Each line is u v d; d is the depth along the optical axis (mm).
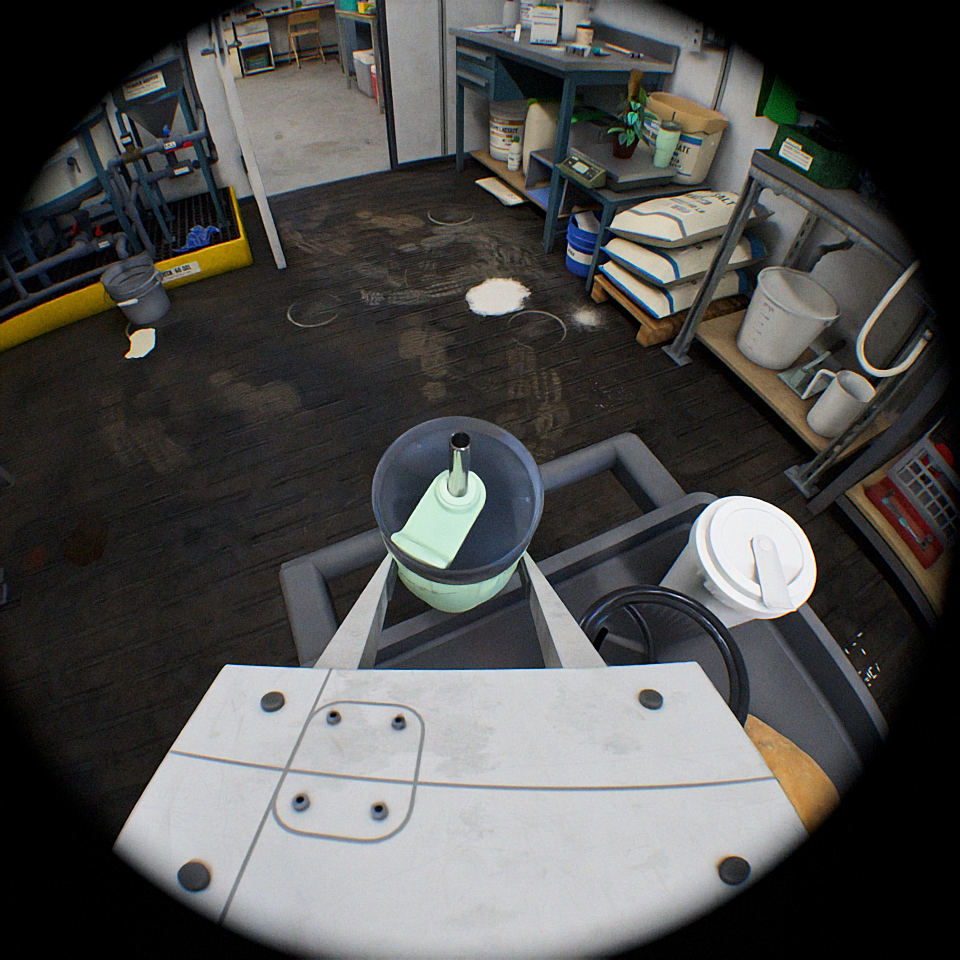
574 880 68
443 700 111
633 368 1765
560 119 1819
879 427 1422
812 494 1410
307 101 4178
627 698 109
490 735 100
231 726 100
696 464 1492
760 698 371
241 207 2676
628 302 1850
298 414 1636
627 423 1599
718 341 1671
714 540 307
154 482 1467
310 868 70
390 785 87
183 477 1478
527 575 220
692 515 461
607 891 65
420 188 2752
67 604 1212
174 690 1088
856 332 1518
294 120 3773
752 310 1519
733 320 1751
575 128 2110
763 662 389
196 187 2496
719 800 80
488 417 1620
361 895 66
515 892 66
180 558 1306
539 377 1737
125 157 1614
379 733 100
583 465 486
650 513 433
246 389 1715
